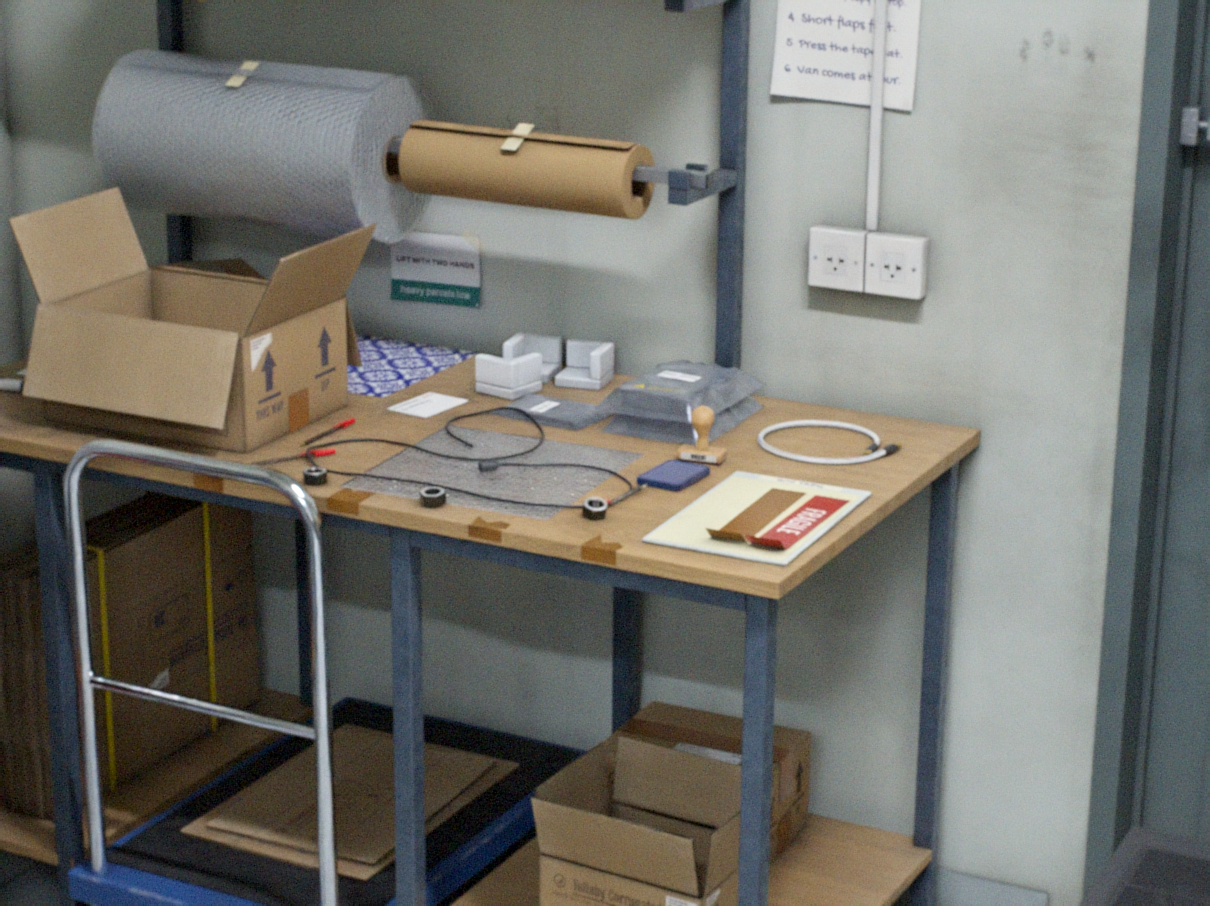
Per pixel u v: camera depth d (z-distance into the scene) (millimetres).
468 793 3849
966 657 3715
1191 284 3518
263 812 3766
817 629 3818
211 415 3404
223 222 4129
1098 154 3420
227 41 4030
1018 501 3610
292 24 3964
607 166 3518
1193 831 3737
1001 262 3526
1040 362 3539
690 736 3755
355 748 3984
